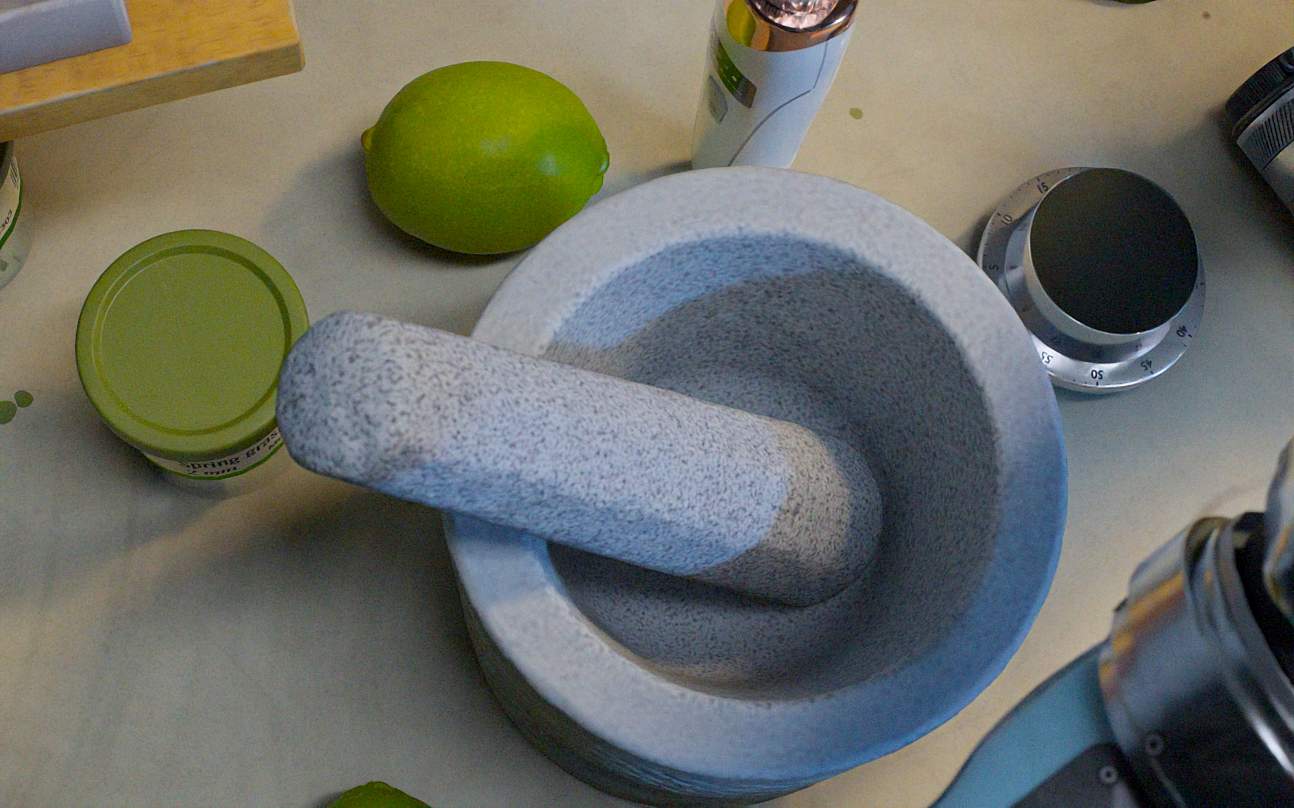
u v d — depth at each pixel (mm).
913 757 648
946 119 705
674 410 498
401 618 647
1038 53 714
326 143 686
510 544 504
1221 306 695
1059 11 719
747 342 575
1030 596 510
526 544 505
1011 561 512
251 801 629
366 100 691
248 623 643
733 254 537
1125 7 722
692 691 498
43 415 655
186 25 520
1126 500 675
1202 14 724
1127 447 680
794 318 561
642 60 702
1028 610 509
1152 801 323
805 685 528
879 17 713
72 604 640
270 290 591
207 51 519
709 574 526
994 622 507
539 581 502
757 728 496
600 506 471
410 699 641
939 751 649
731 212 529
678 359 579
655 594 596
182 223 675
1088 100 711
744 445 518
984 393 523
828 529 547
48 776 626
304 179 682
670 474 487
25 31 496
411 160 627
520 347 517
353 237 678
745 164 629
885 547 578
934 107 706
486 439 434
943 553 538
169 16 521
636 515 483
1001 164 702
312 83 691
